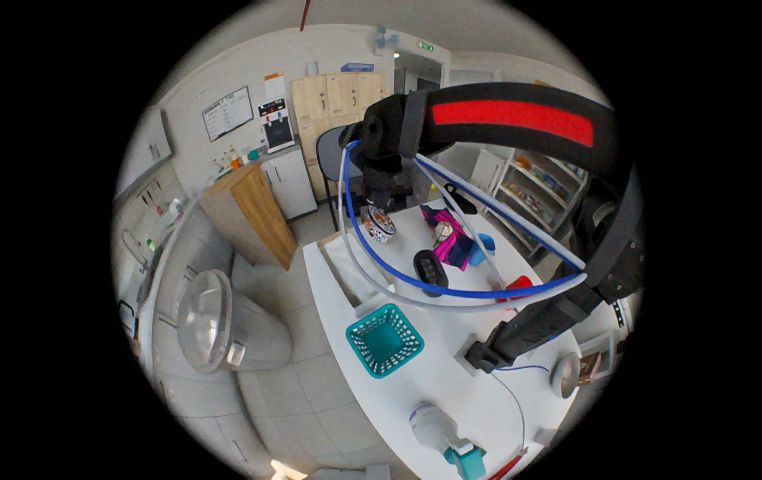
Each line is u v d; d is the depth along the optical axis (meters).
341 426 0.466
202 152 0.716
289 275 1.208
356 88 0.983
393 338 0.309
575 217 0.063
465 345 0.274
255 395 0.480
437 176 2.423
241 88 0.553
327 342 0.877
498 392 0.176
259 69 0.510
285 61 0.595
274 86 0.771
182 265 0.454
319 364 0.766
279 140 1.066
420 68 2.100
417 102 0.090
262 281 1.146
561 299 0.059
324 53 0.704
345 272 0.390
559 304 0.060
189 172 0.705
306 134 1.136
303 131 1.099
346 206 0.297
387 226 0.361
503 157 1.310
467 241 0.439
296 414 0.473
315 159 1.373
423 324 0.331
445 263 0.442
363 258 0.420
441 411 0.150
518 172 1.315
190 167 0.684
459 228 0.524
